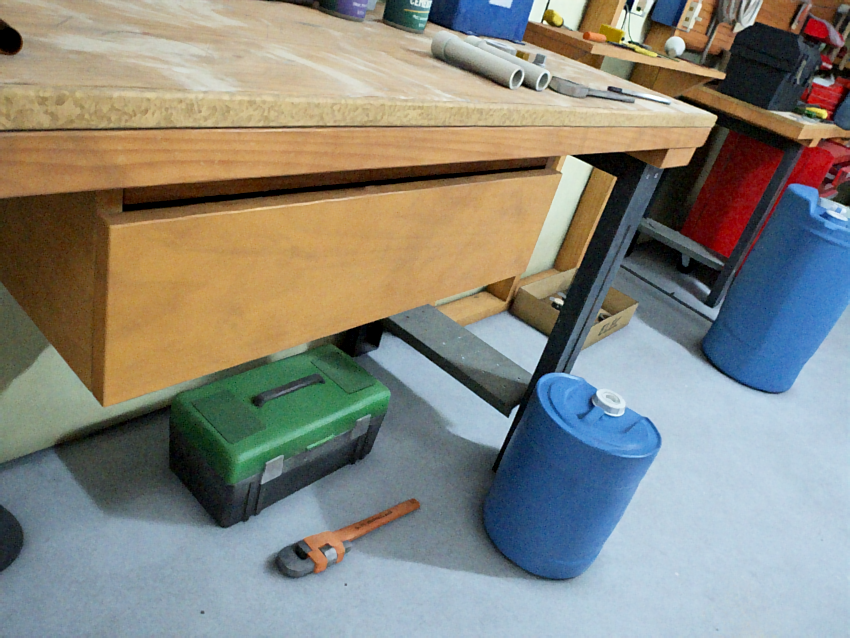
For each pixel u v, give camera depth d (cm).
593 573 132.4
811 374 250.5
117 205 42.9
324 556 114.5
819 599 143.5
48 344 110.6
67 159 35.6
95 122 35.6
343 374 136.9
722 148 282.6
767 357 218.4
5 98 31.6
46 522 108.1
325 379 134.0
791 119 215.8
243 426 115.4
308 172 49.8
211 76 43.9
